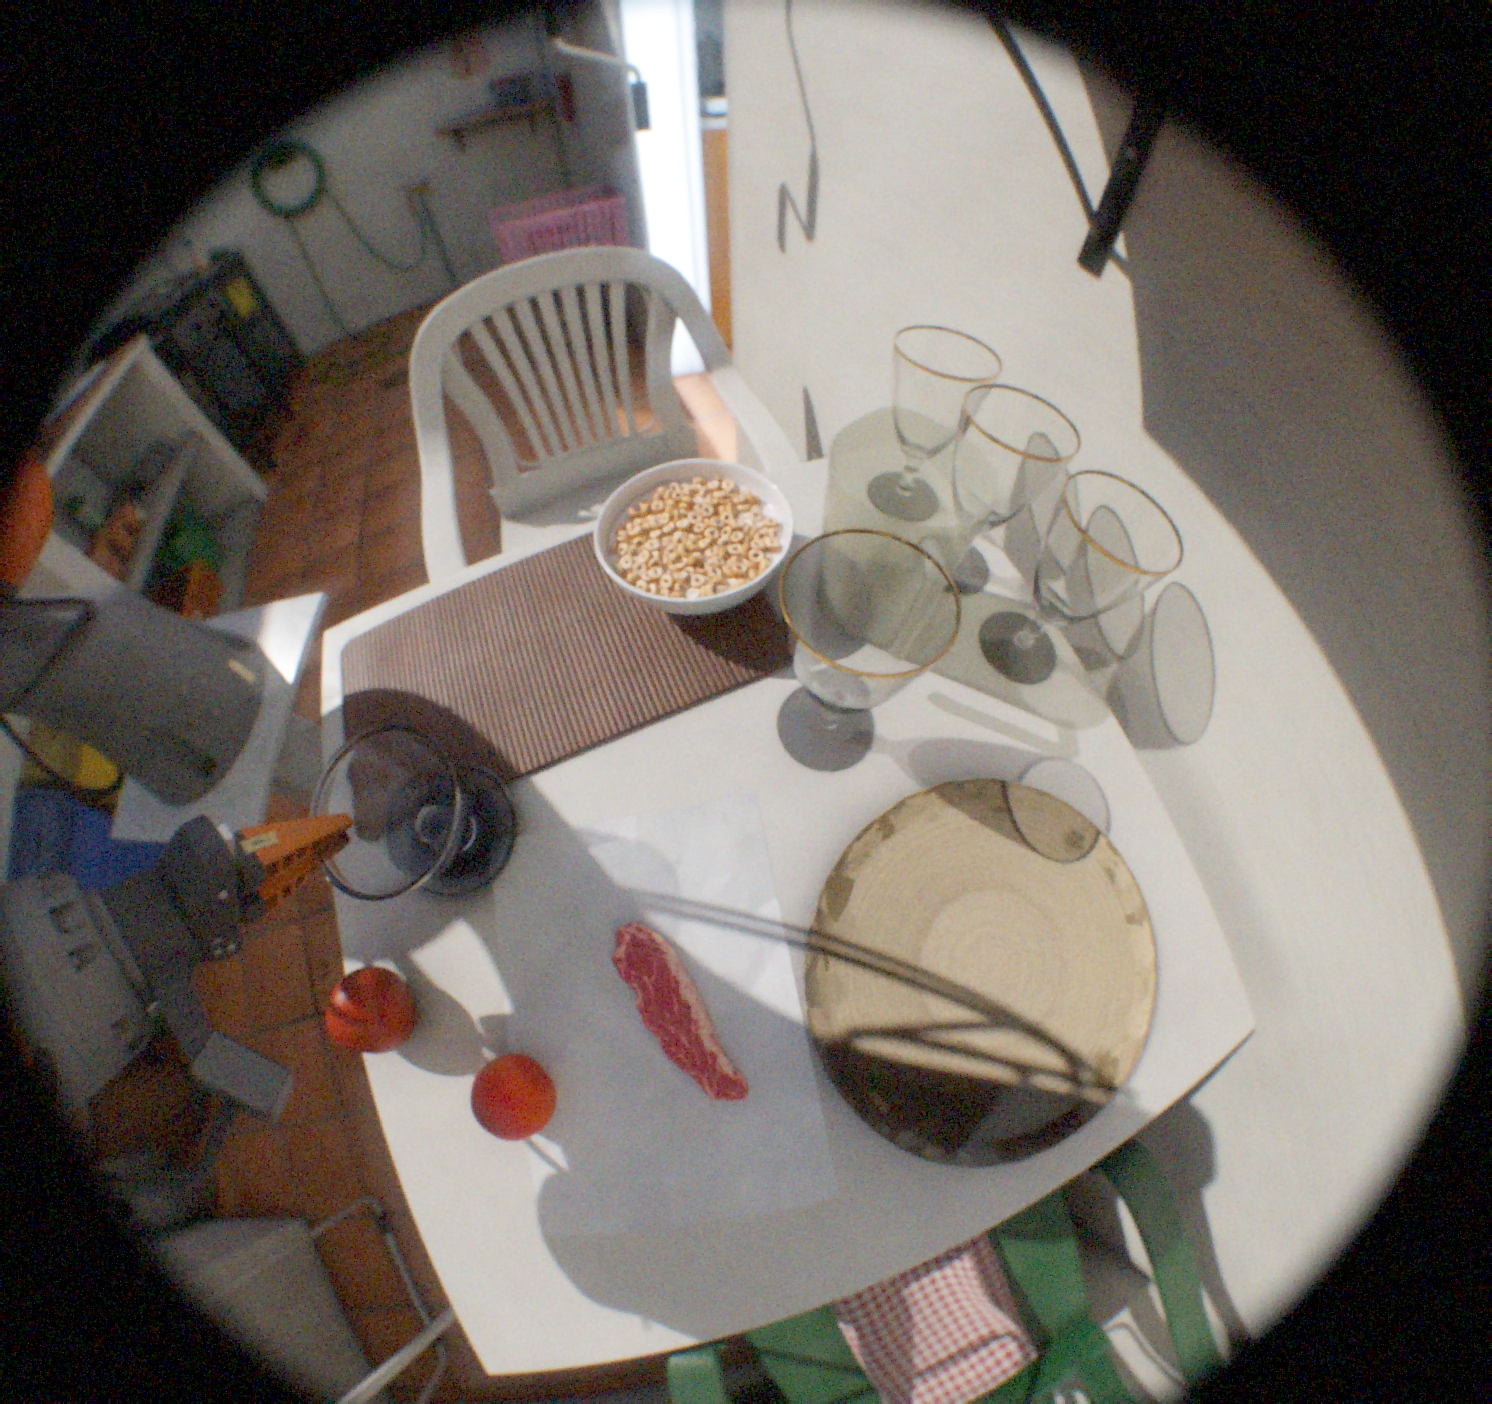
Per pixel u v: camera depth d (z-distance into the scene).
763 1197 0.273
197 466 1.253
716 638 0.413
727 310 1.612
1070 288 0.279
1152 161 0.158
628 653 0.409
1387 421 0.128
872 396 0.605
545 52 1.117
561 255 0.558
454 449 1.580
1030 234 0.278
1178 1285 0.277
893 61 0.247
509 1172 0.276
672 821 0.364
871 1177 0.277
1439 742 0.154
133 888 0.148
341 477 1.573
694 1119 0.293
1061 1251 0.454
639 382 1.685
